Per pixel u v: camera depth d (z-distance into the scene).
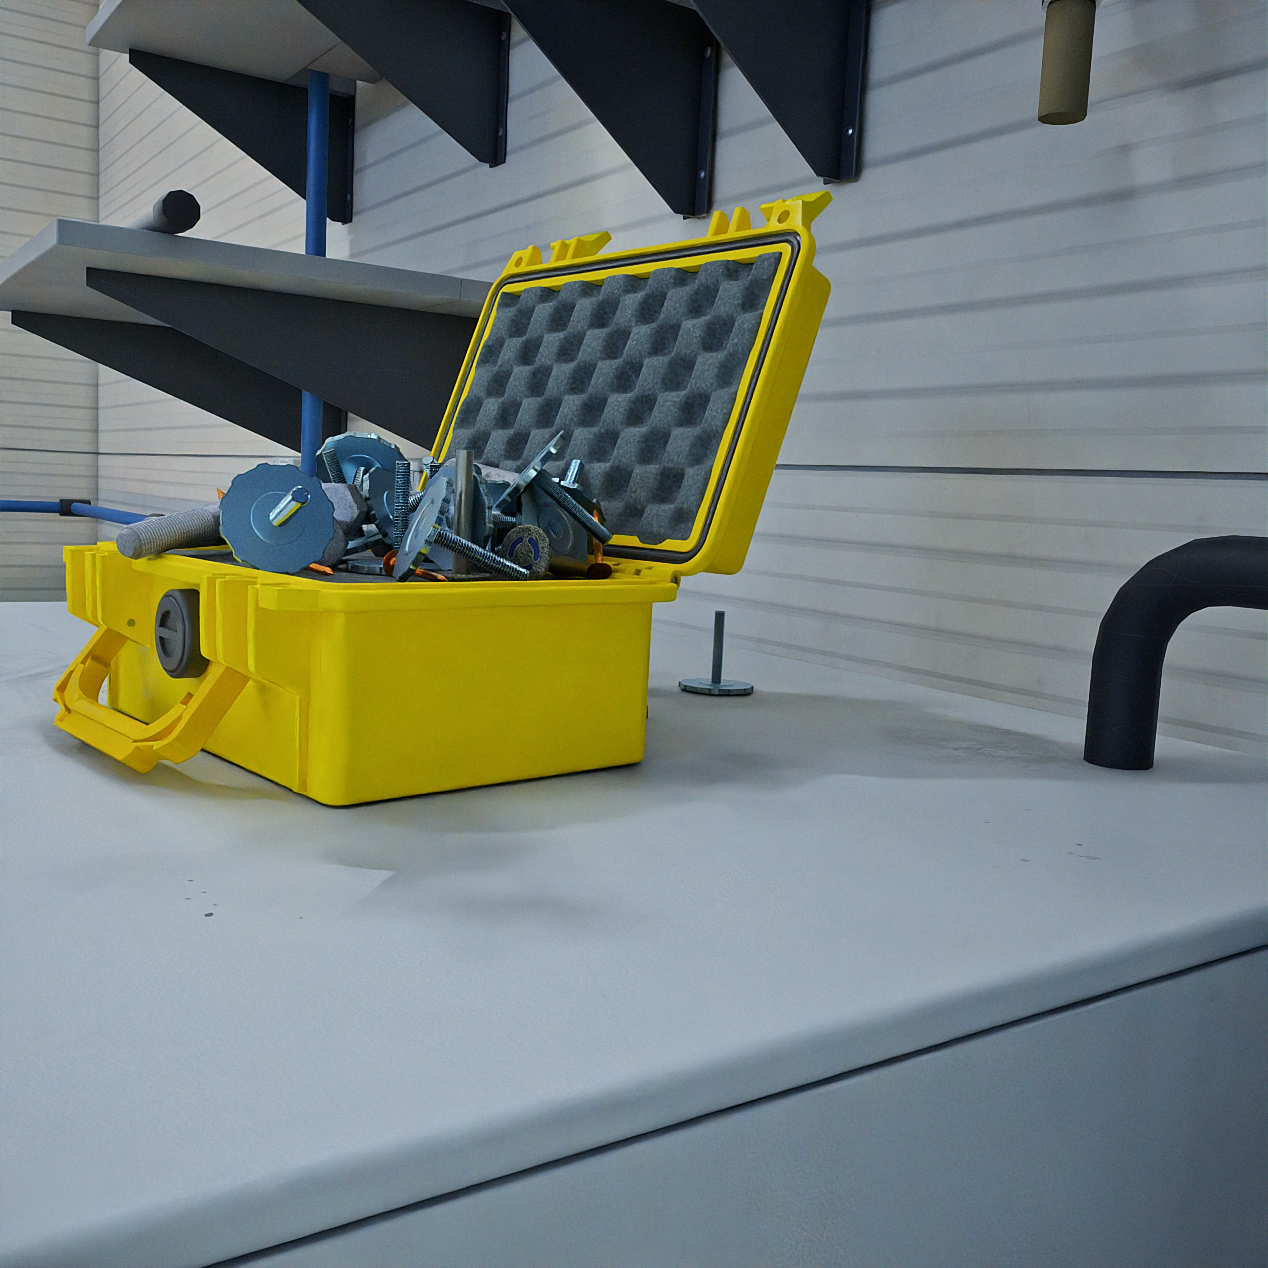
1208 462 0.636
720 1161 0.225
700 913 0.297
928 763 0.482
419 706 0.387
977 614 0.760
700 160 0.961
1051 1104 0.280
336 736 0.370
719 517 0.454
